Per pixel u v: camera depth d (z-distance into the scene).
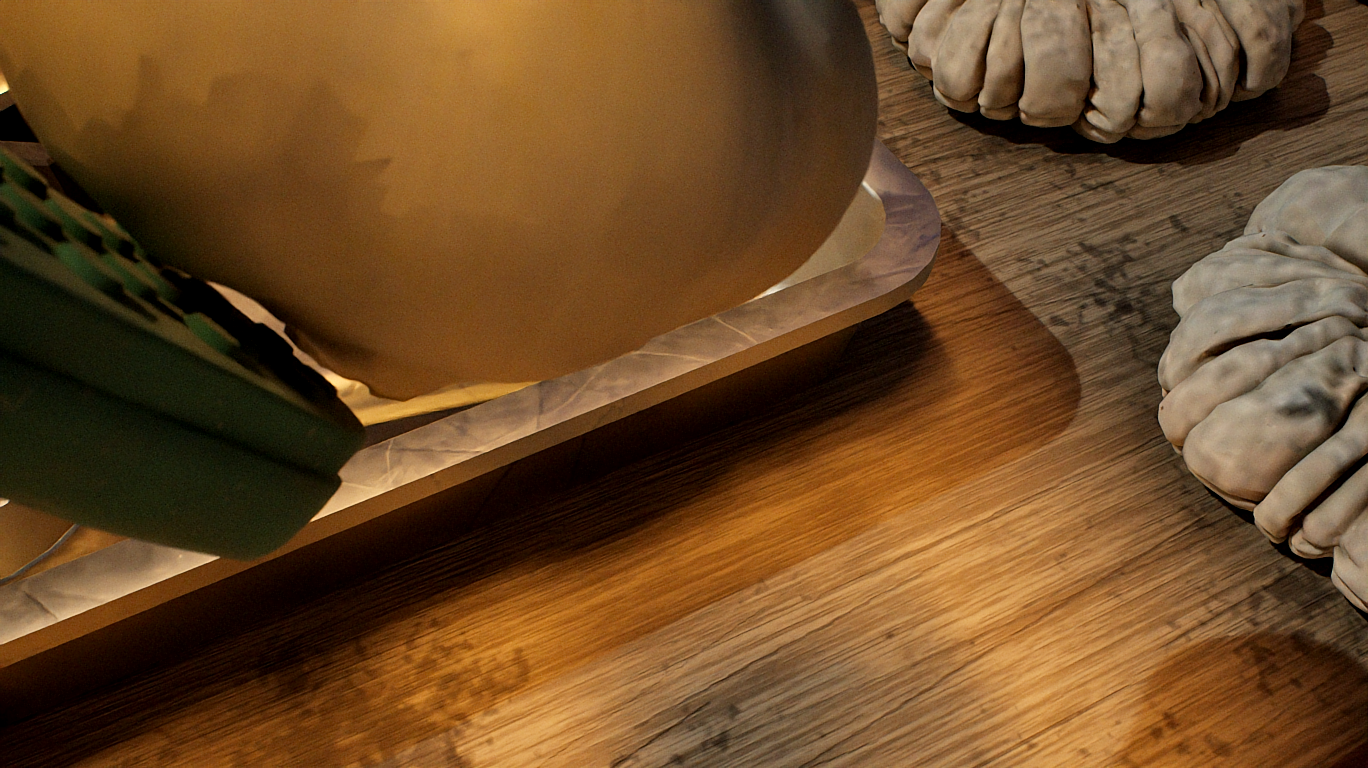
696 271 0.053
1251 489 0.174
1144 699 0.165
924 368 0.202
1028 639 0.170
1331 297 0.178
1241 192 0.235
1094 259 0.221
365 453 0.141
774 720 0.161
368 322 0.056
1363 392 0.174
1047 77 0.227
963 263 0.218
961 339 0.207
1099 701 0.165
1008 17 0.228
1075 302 0.214
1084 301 0.214
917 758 0.159
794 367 0.180
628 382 0.150
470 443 0.143
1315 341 0.175
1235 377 0.176
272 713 0.158
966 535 0.181
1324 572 0.180
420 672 0.163
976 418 0.196
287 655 0.164
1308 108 0.253
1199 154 0.242
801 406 0.196
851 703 0.163
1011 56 0.227
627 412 0.151
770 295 0.161
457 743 0.157
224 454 0.054
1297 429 0.169
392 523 0.156
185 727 0.157
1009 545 0.180
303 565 0.154
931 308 0.211
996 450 0.192
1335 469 0.166
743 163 0.051
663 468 0.186
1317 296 0.181
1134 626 0.173
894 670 0.166
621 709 0.161
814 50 0.056
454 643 0.166
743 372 0.172
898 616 0.172
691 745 0.158
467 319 0.052
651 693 0.163
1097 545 0.181
